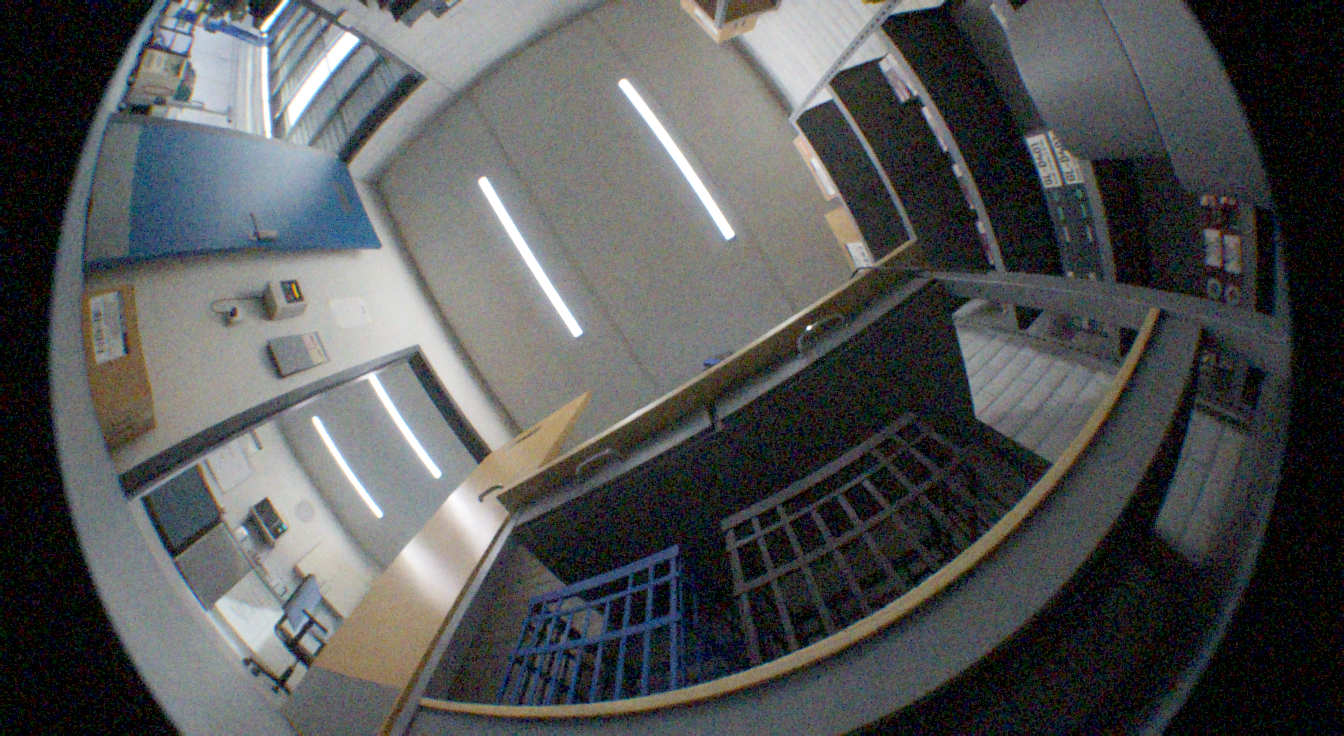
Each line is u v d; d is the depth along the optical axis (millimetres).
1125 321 186
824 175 1707
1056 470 164
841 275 2430
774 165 2256
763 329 2524
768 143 2217
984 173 737
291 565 1946
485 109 2123
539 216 2339
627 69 2081
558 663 374
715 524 728
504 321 2510
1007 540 165
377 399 2671
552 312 2497
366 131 1659
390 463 2833
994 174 753
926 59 673
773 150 2229
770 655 327
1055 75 158
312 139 3374
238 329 761
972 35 576
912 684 126
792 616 549
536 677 356
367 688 314
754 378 762
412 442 2695
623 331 2529
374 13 836
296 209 1149
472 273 2425
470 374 2495
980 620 132
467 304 2478
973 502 271
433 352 2196
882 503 364
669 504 715
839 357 642
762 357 783
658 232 2373
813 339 751
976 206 784
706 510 719
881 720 118
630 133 2207
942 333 630
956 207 1187
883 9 565
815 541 747
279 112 3028
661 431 803
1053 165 444
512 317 2504
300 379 1068
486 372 2601
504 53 1917
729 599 555
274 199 981
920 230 1220
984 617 131
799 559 365
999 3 258
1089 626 163
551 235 2372
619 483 708
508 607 1308
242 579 1068
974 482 333
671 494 709
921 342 635
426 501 2924
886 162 1159
